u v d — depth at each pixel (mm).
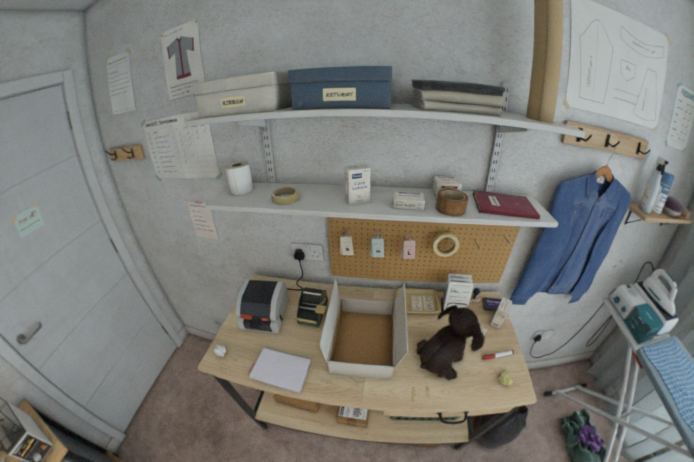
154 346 1418
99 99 923
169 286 1527
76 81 795
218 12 709
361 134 867
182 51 786
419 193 802
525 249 979
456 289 984
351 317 1017
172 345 1606
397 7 651
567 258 890
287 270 1229
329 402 700
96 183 1027
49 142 715
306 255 1150
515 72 678
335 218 1021
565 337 1237
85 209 974
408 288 1127
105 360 982
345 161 923
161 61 813
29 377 473
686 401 305
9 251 518
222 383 852
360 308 1023
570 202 773
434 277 1093
